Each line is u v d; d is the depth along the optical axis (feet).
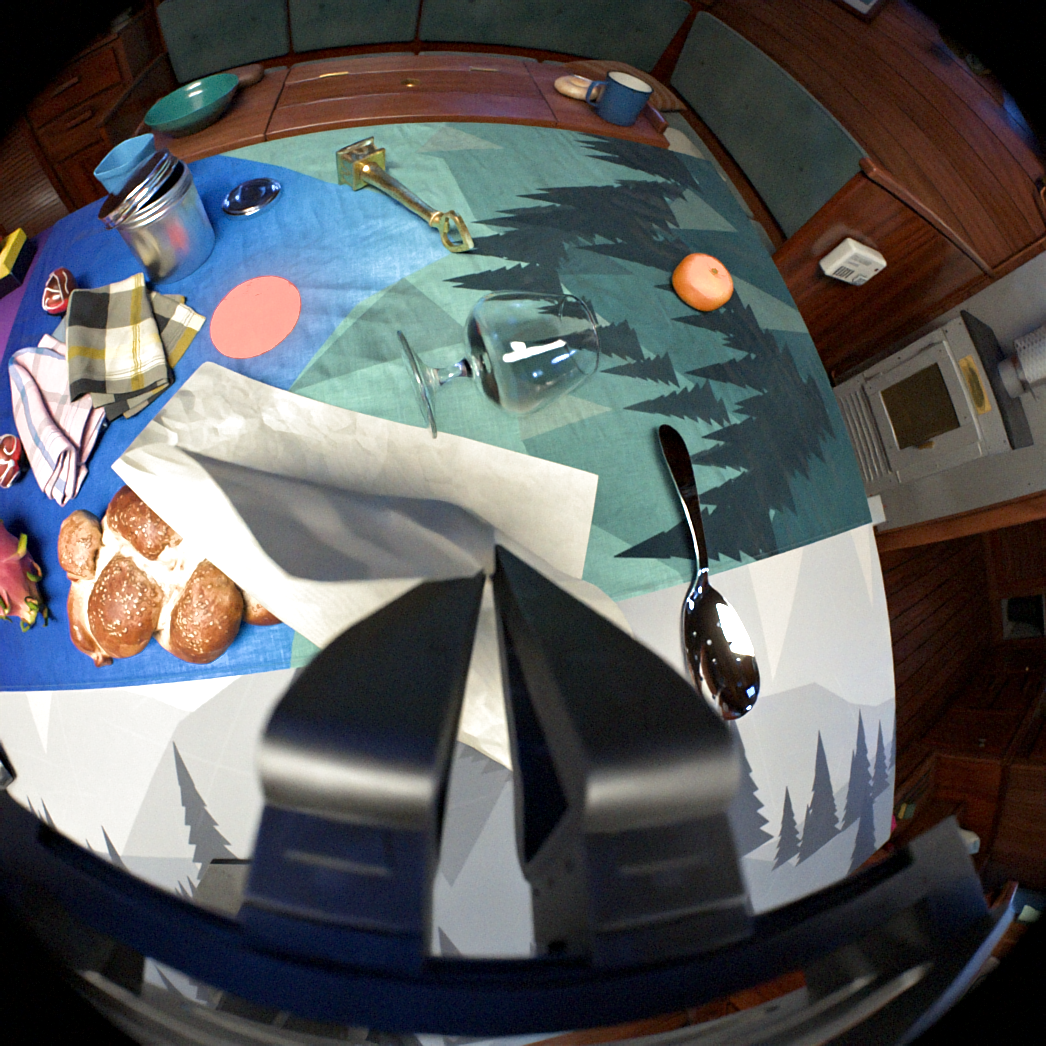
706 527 1.206
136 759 0.737
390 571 0.229
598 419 1.189
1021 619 5.167
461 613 0.235
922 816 3.574
